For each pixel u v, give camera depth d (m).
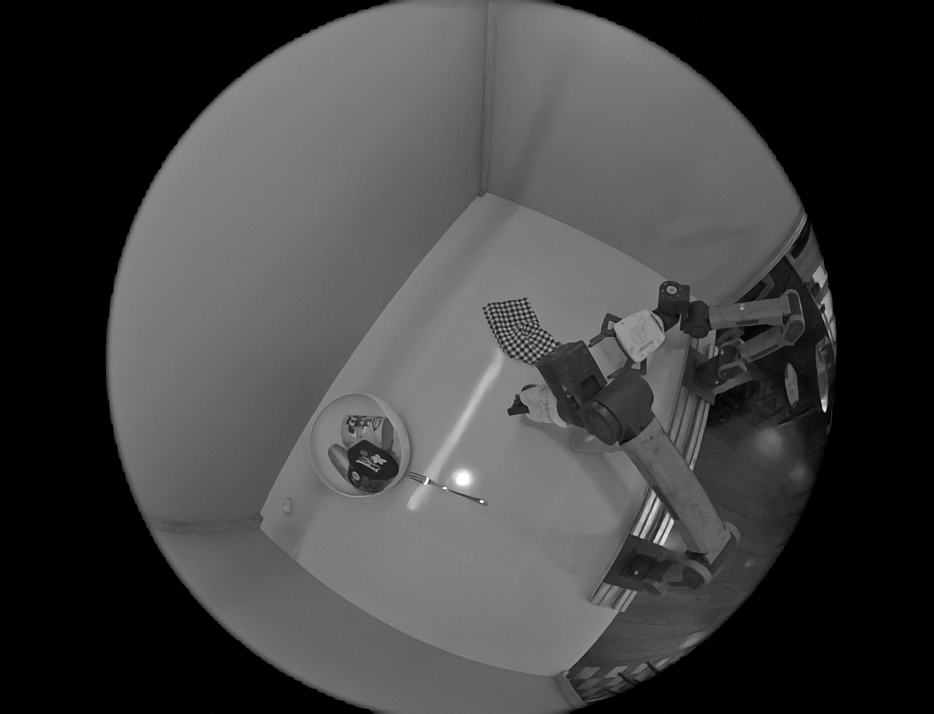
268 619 0.283
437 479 0.674
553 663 0.474
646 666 0.884
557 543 0.618
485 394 0.747
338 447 0.587
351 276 0.618
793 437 1.502
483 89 0.602
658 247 0.809
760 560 1.087
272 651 0.182
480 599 0.568
